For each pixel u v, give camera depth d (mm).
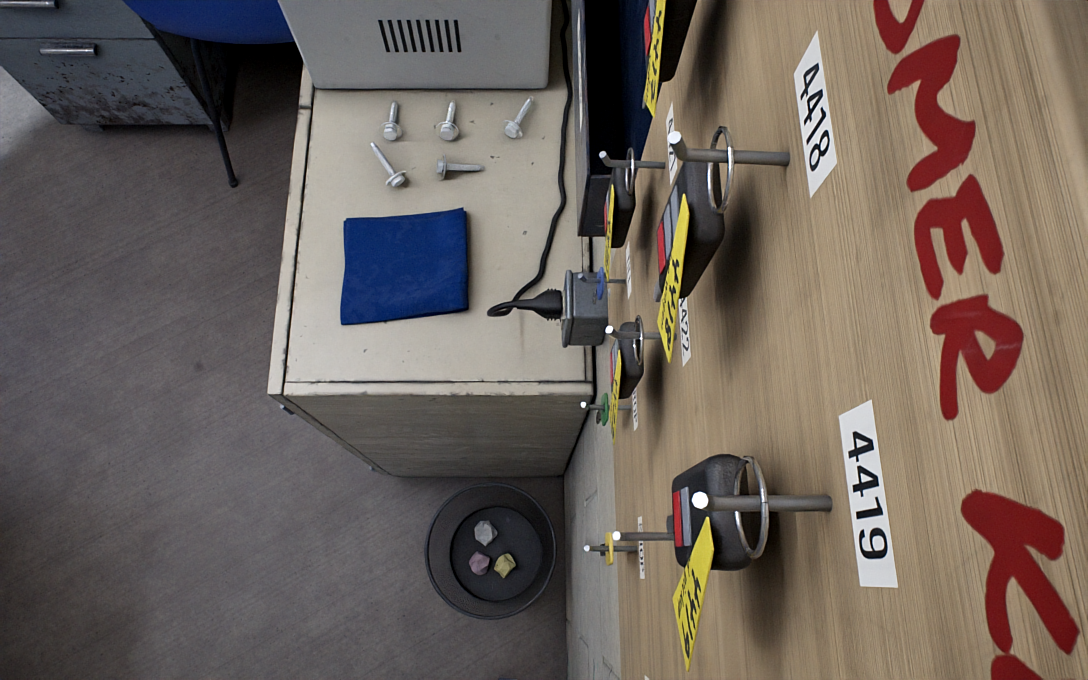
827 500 186
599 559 924
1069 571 105
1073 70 108
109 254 1916
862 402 169
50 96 1807
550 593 1678
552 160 1035
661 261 276
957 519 132
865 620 167
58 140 2016
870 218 165
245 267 1909
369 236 989
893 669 154
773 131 229
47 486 1737
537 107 1061
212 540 1704
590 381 940
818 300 194
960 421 131
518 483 1751
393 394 932
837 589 182
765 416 238
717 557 205
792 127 213
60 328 1854
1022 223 114
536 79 1037
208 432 1779
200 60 1644
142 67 1705
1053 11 111
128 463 1755
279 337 956
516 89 1069
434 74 1025
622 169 431
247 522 1717
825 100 188
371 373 940
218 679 1616
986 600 123
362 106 1058
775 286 228
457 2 895
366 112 1055
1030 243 112
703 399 321
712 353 305
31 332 1850
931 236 140
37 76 1734
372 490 1743
